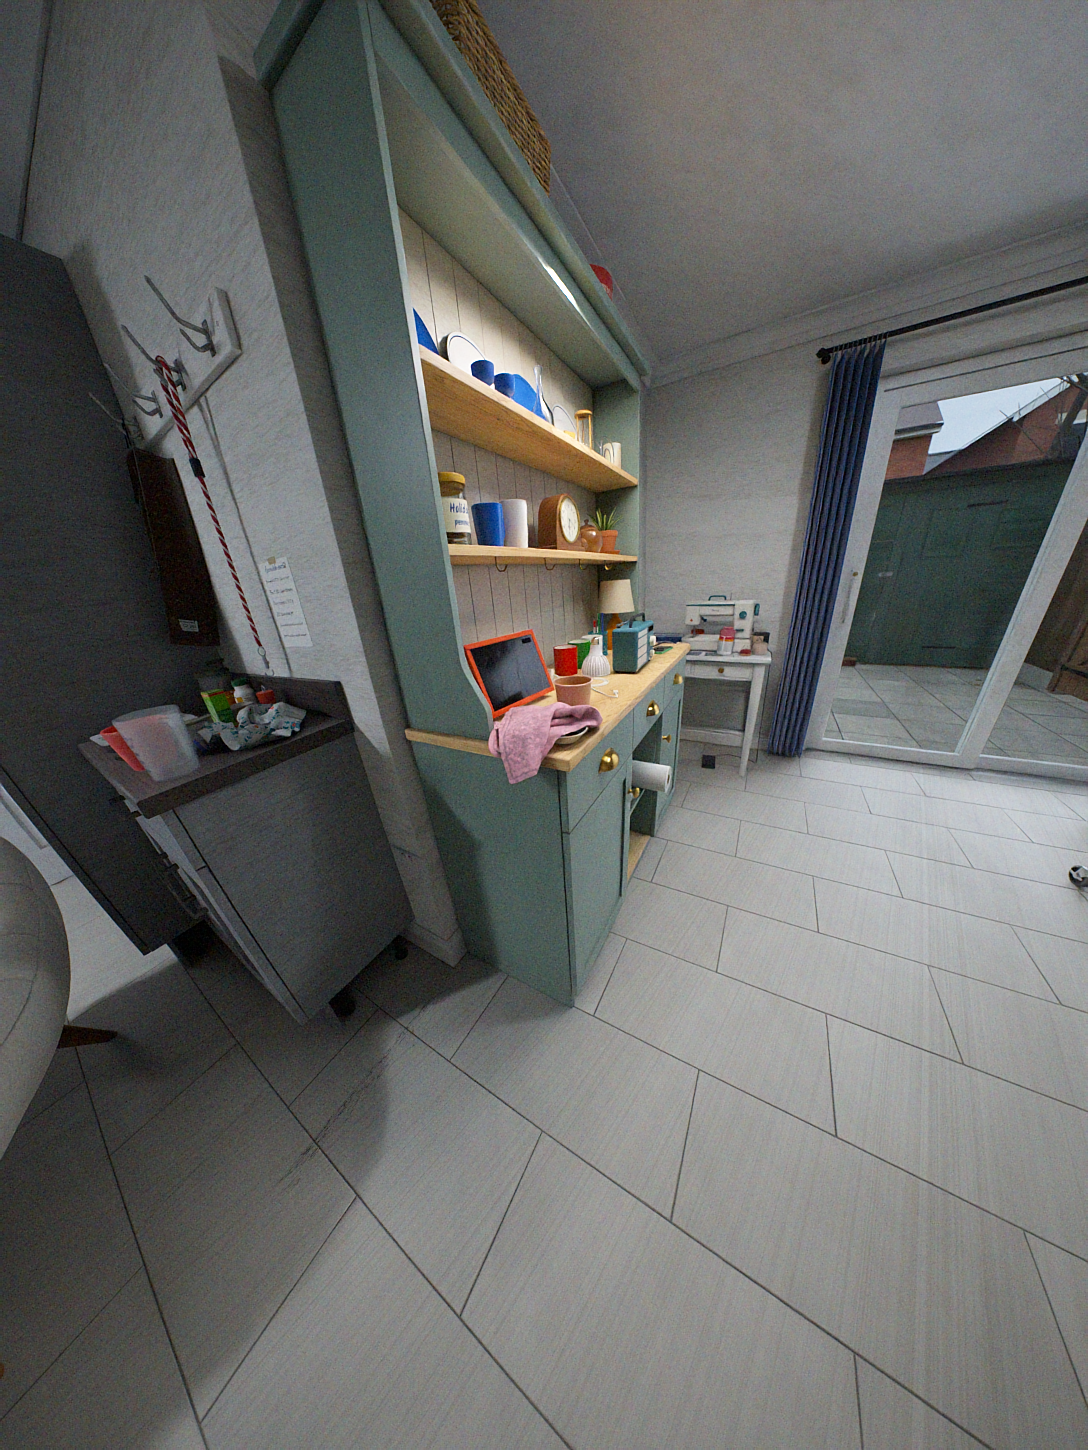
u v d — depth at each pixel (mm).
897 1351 505
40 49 558
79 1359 545
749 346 1697
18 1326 575
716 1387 497
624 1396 498
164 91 483
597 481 1354
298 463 659
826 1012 974
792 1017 974
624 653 1177
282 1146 801
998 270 1253
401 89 438
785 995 1030
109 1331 570
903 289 1376
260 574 880
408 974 1203
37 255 758
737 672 1978
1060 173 955
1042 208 1058
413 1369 531
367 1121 840
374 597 785
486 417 759
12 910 729
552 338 1057
